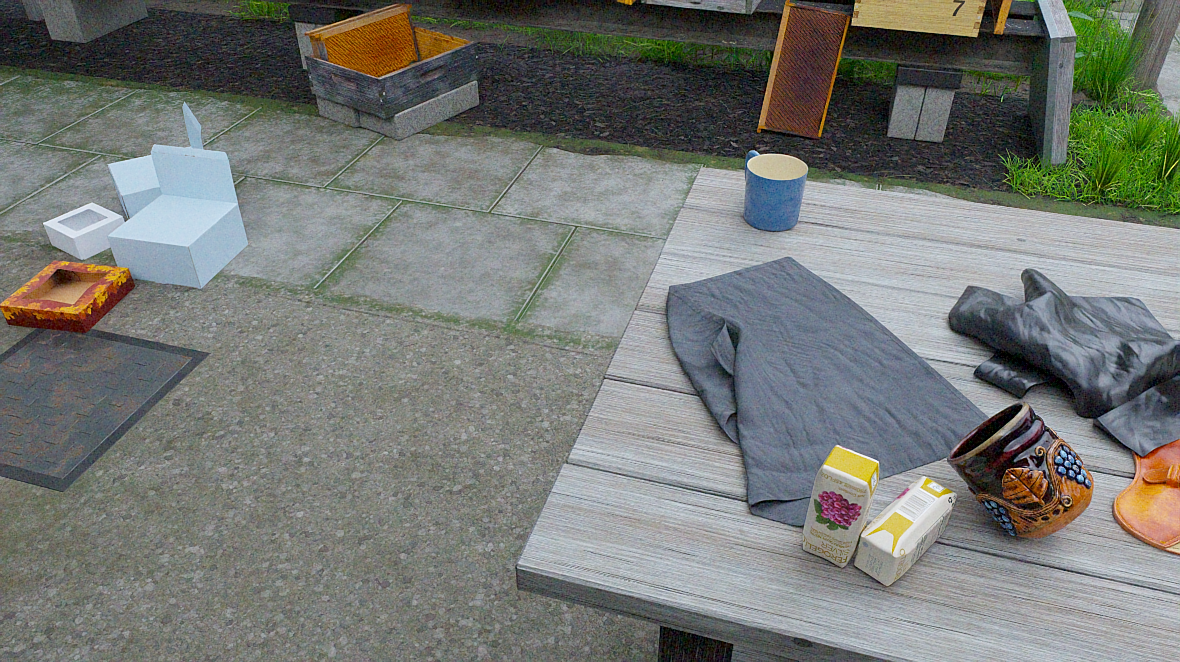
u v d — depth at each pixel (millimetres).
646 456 881
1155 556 781
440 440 2038
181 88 3766
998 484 760
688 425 917
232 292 2525
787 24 3235
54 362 2264
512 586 1711
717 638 749
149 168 2842
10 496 1898
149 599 1687
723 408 917
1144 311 1077
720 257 1183
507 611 1666
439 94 3439
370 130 3427
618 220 2863
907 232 1236
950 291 1118
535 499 1892
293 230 2810
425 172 3138
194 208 2630
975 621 727
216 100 3667
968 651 705
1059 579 761
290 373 2233
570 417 2101
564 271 2615
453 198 2982
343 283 2565
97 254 2687
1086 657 701
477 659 1584
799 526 809
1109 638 715
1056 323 973
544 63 4021
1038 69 3265
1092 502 832
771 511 821
